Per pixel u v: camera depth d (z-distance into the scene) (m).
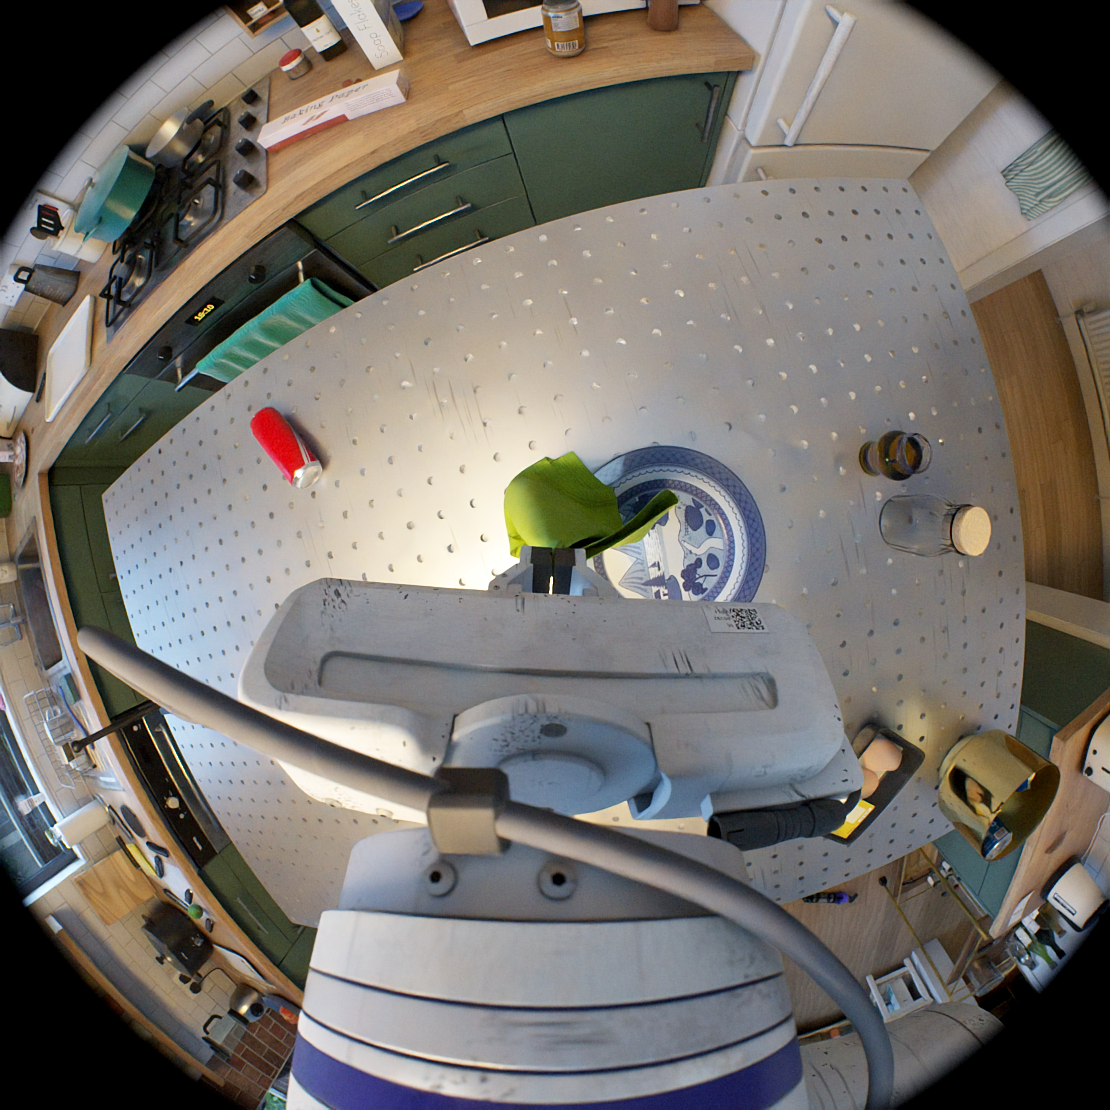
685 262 0.504
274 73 0.451
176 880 0.814
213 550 0.639
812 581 0.544
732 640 0.140
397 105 0.457
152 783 0.855
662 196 0.491
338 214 0.626
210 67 0.340
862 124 0.489
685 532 0.545
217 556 0.640
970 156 0.500
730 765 0.100
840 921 1.568
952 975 0.728
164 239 0.524
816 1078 0.063
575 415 0.549
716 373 0.522
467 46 0.426
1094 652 0.593
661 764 0.099
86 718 0.761
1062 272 0.894
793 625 0.148
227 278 0.594
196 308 0.617
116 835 0.860
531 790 0.111
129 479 0.654
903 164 0.607
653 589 0.559
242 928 0.884
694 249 0.499
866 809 0.530
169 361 0.714
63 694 0.725
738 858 0.068
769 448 0.528
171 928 0.766
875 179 0.437
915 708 0.548
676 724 0.110
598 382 0.540
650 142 0.664
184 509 0.638
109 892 0.688
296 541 0.615
